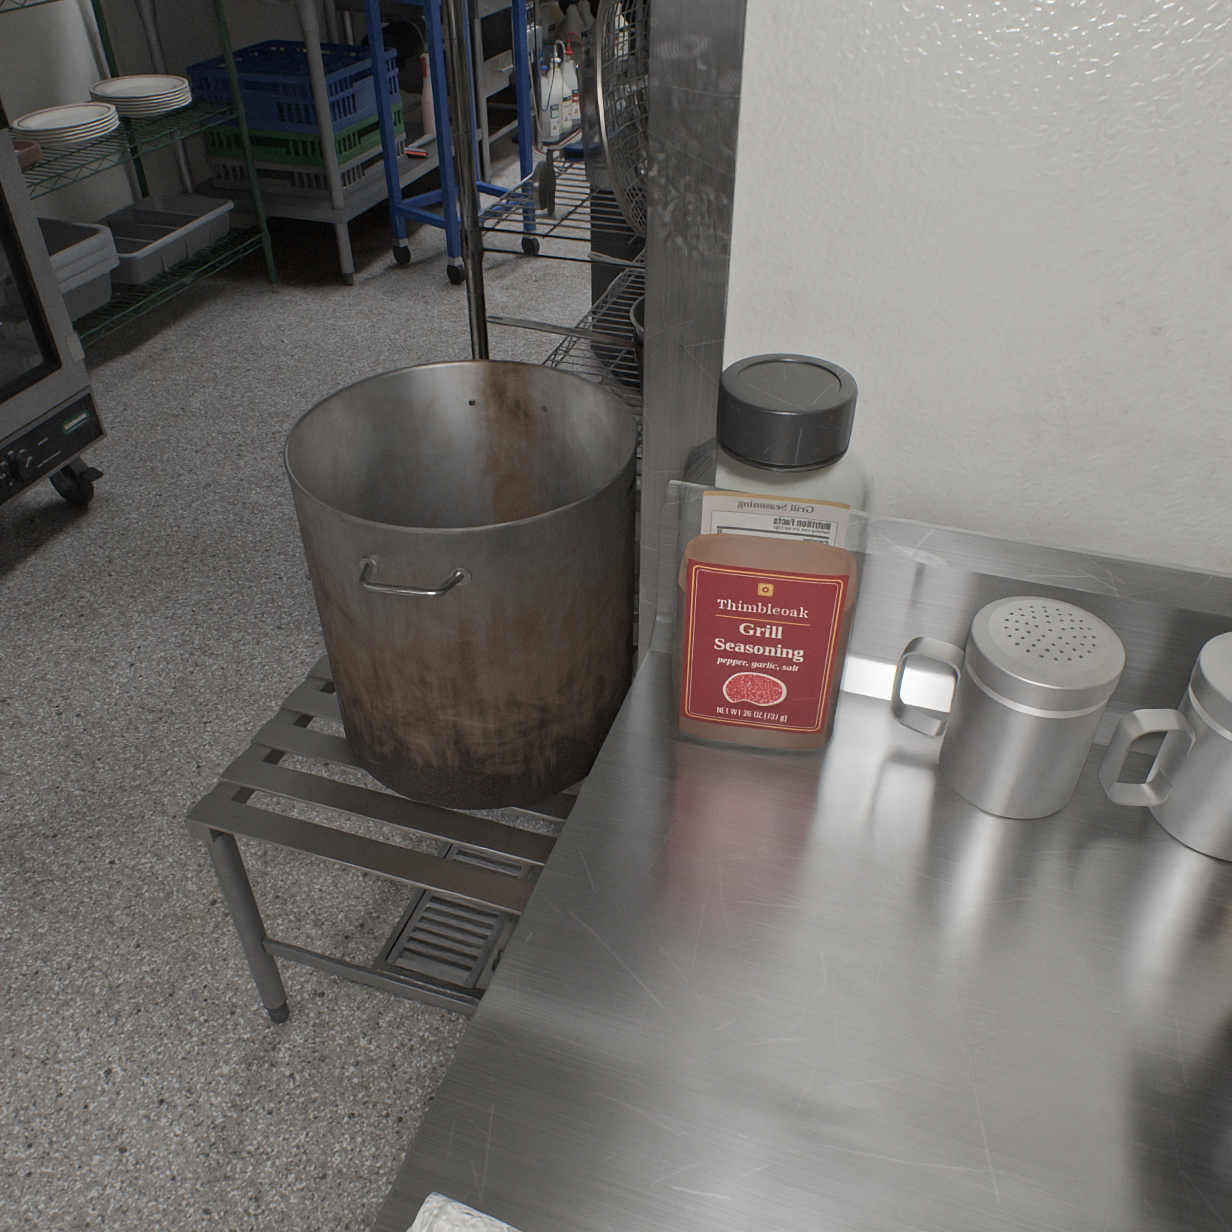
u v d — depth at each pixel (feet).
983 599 1.913
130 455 8.838
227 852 4.068
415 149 12.865
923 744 1.956
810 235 1.770
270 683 6.608
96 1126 4.435
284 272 12.117
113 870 5.475
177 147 11.432
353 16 14.618
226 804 3.997
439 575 3.298
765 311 1.870
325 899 5.333
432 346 10.534
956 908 1.672
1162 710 1.706
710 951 1.611
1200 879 1.716
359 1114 4.474
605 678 3.894
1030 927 1.645
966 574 1.894
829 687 1.828
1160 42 1.469
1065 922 1.652
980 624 1.741
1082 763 1.782
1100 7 1.467
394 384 4.073
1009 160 1.612
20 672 6.690
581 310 11.246
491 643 3.480
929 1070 1.462
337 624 3.650
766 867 1.735
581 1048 1.488
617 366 9.911
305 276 12.019
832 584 1.693
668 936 1.632
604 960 1.599
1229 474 1.783
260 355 10.371
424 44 14.731
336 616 3.624
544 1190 1.338
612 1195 1.334
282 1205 4.189
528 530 3.263
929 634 1.993
